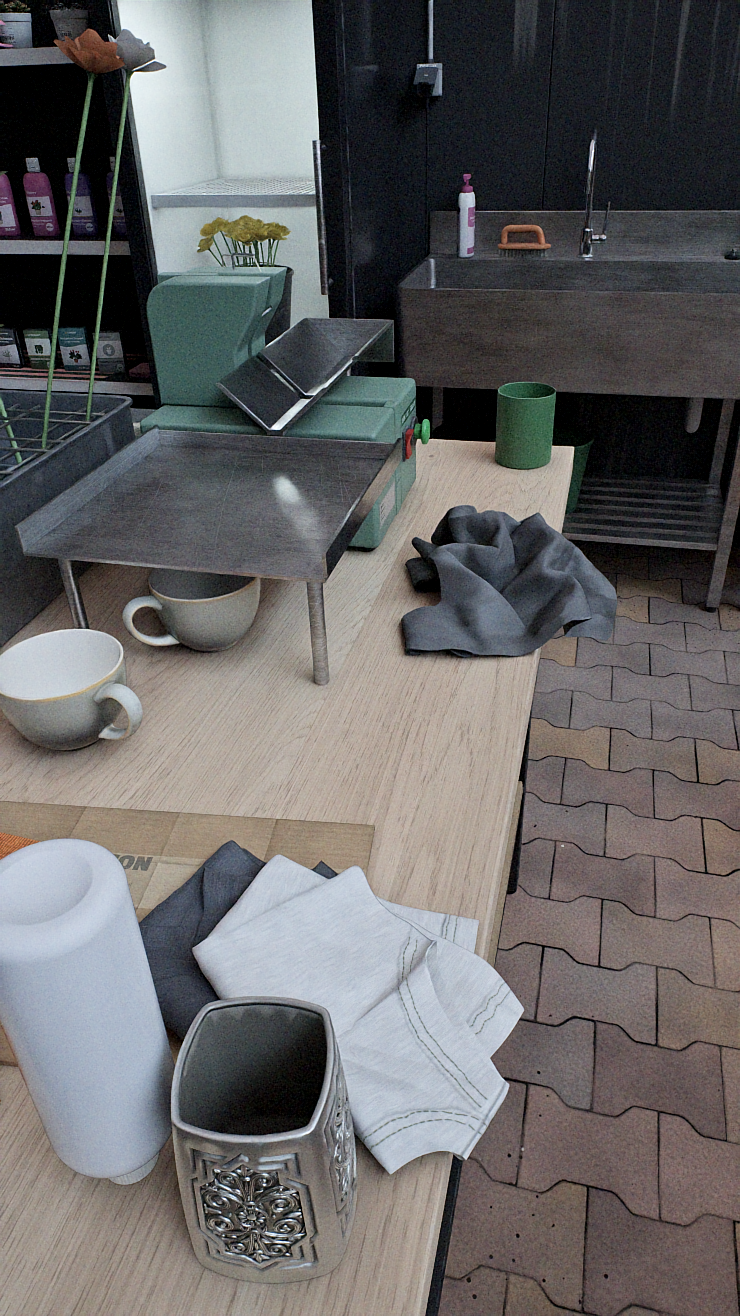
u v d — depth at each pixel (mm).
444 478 1238
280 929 544
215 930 537
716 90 2433
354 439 971
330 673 839
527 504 1155
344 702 799
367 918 578
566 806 1986
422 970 531
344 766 725
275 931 541
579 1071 1459
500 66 2522
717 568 2592
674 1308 1176
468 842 649
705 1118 1387
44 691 779
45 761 741
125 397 1089
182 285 987
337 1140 391
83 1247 430
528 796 2017
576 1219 1271
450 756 732
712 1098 1414
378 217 2525
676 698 2315
